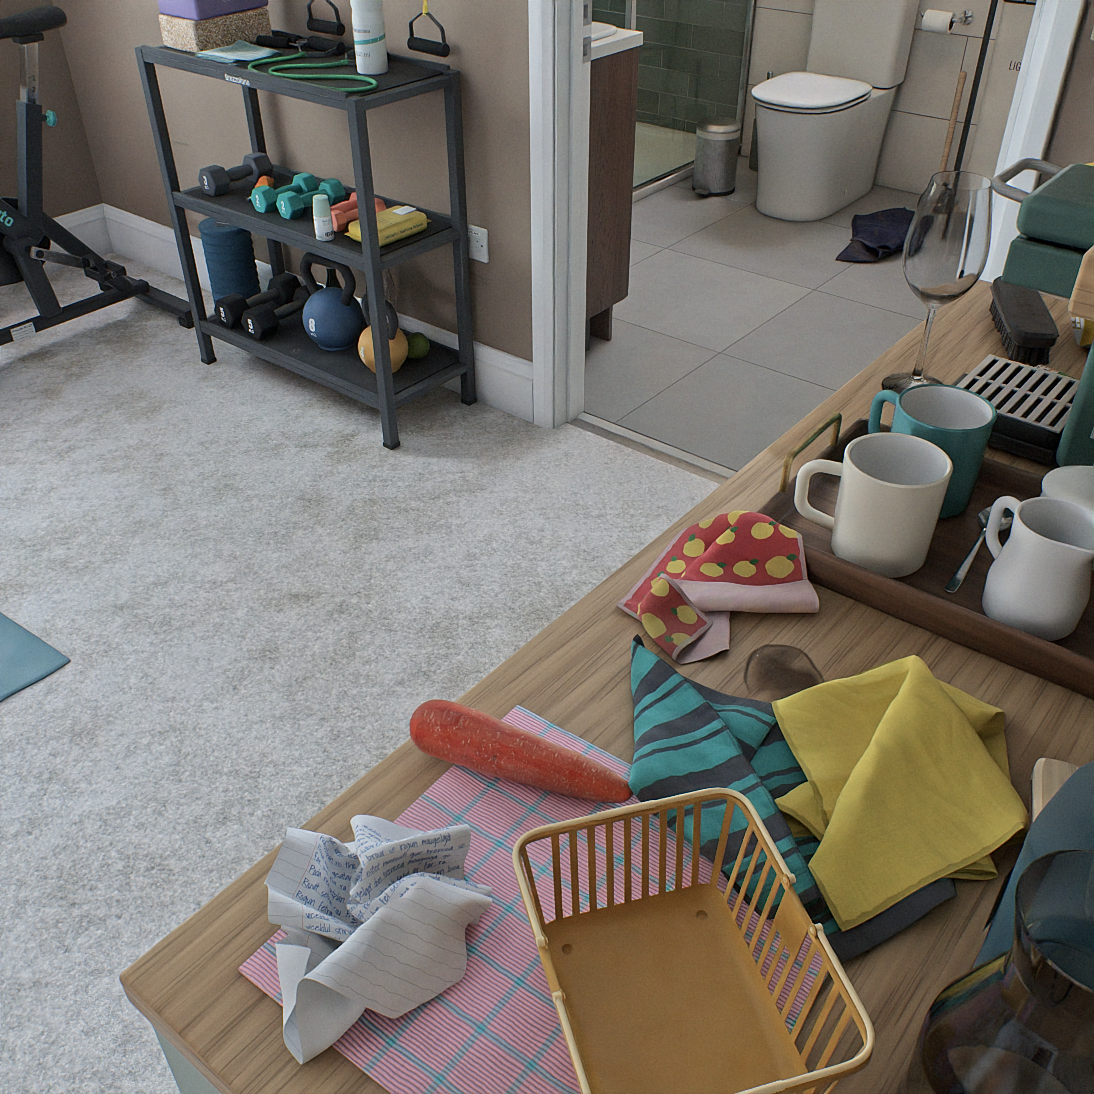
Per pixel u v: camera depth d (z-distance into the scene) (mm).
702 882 662
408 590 2332
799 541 893
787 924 566
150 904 1701
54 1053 1507
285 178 2997
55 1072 1486
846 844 664
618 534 2496
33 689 2089
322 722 2017
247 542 2473
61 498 2619
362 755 1951
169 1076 1481
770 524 905
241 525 2527
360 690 2085
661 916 639
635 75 2890
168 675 2120
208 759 1944
